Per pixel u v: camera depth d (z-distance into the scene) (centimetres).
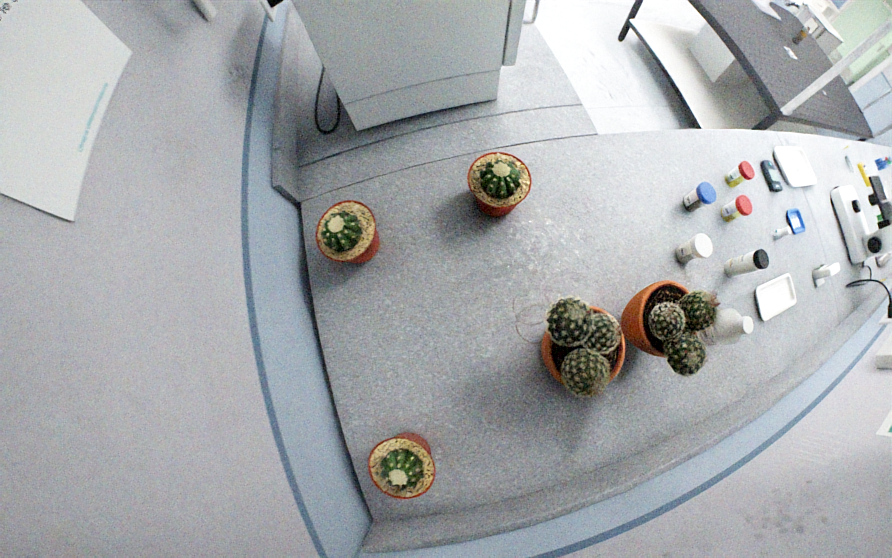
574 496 41.9
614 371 39.7
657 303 39.8
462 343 51.2
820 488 18.0
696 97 136.0
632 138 56.8
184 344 22.7
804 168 57.5
